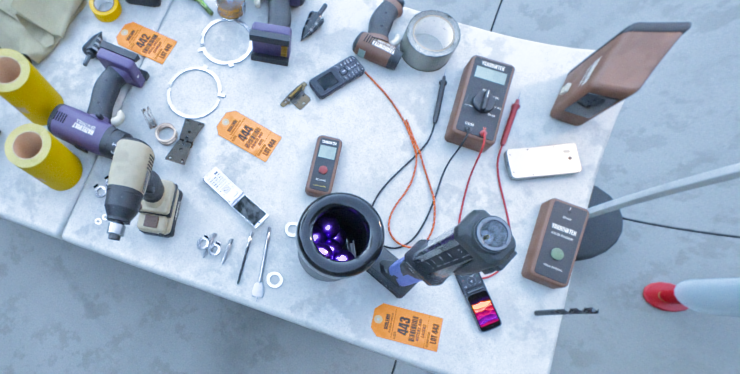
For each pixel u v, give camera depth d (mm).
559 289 727
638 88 694
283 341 1435
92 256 1495
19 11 786
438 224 751
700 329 1442
